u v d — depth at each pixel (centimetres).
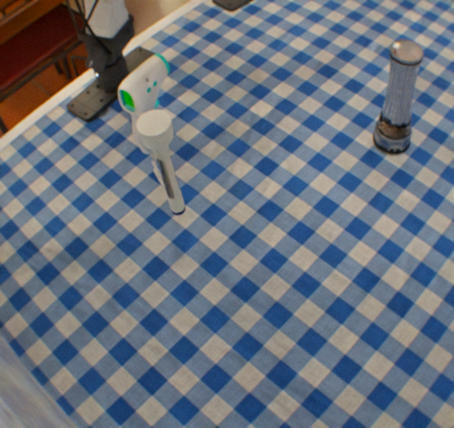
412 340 71.6
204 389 70.7
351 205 84.4
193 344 74.4
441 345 70.7
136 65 105.0
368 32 106.7
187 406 69.6
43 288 81.0
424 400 66.7
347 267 78.7
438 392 67.1
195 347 74.1
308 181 87.5
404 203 83.7
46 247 85.0
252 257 81.0
